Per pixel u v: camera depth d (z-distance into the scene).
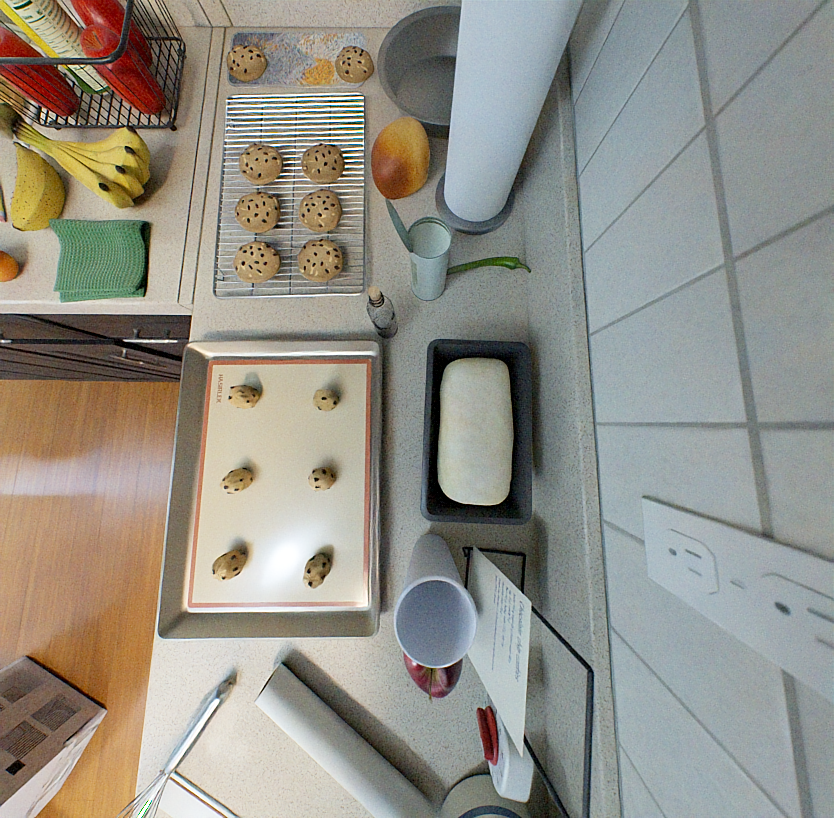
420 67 0.394
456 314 0.349
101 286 0.342
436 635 0.227
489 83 0.212
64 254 0.347
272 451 0.323
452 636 0.221
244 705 0.294
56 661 1.123
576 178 0.262
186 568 0.308
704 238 0.142
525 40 0.185
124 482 1.211
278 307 0.351
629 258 0.194
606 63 0.220
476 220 0.350
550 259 0.287
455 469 0.244
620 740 0.199
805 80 0.105
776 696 0.112
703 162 0.143
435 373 0.314
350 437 0.325
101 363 0.771
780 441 0.111
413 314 0.349
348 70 0.383
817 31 0.102
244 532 0.312
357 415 0.328
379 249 0.360
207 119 0.385
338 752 0.261
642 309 0.183
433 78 0.391
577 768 0.231
